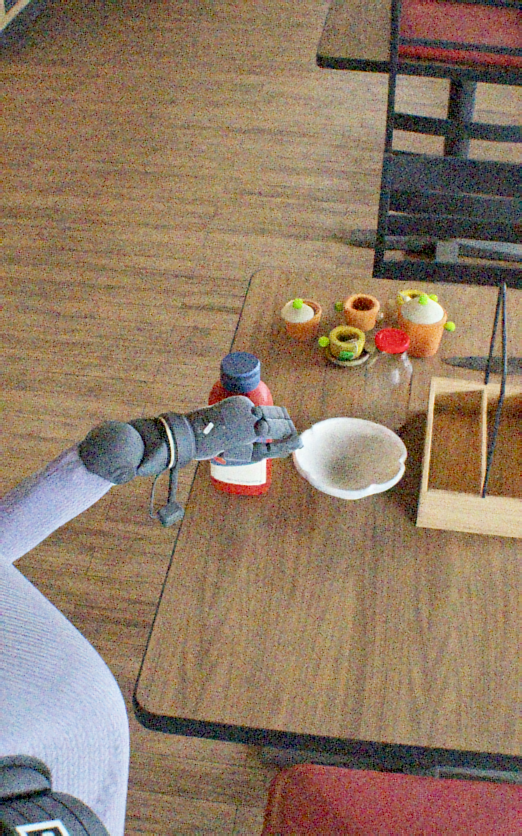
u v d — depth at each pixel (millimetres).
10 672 775
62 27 4819
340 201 3579
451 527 1426
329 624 1312
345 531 1428
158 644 1287
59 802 723
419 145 3902
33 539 1248
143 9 4986
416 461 1529
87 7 5023
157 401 2802
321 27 4802
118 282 3210
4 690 759
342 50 2659
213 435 1266
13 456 2642
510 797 1454
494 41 2597
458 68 2591
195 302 3134
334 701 1226
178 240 3387
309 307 1713
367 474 1485
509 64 2562
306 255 3325
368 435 1508
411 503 1467
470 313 1799
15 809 694
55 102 4179
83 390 2834
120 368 2903
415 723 1203
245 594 1347
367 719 1208
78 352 2955
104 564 2384
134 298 3148
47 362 2922
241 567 1380
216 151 3845
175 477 1263
